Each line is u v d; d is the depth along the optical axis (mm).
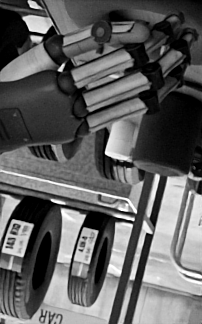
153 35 599
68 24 1139
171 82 629
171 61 612
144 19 1047
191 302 25065
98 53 1194
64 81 589
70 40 595
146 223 3212
